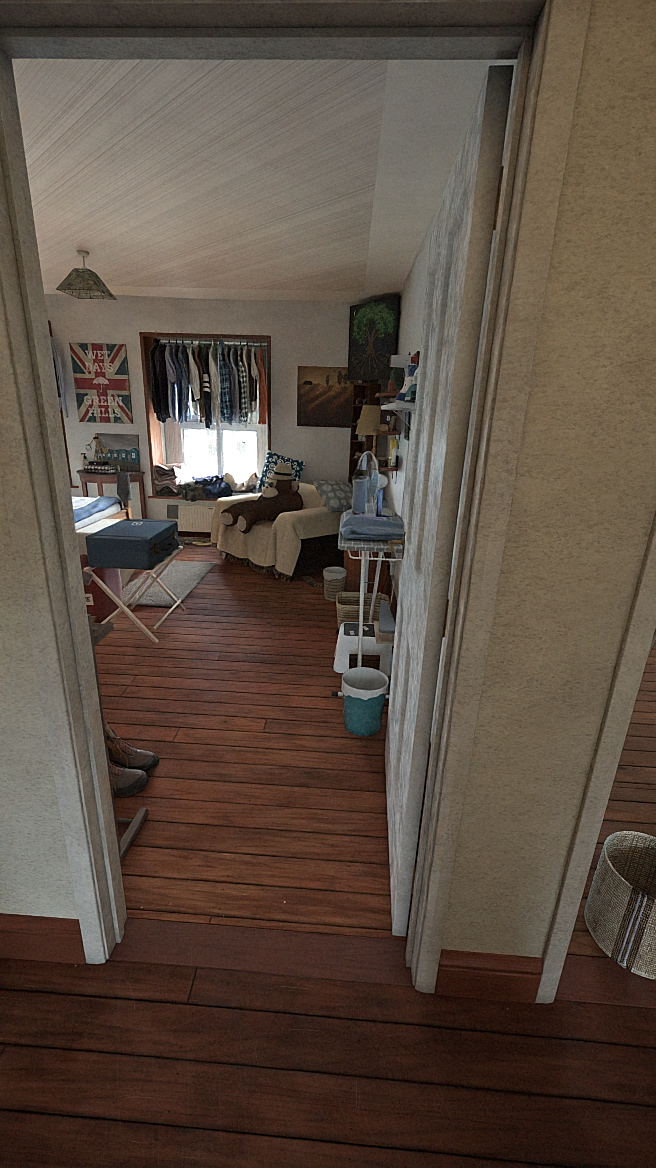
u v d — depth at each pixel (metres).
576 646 0.989
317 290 4.664
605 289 0.788
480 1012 1.281
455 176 1.106
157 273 4.261
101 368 5.300
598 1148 1.052
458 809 1.119
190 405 5.600
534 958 1.269
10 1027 1.220
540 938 1.250
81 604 1.135
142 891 1.568
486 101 0.820
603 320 0.802
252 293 4.849
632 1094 1.137
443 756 1.092
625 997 1.326
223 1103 1.099
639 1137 1.070
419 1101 1.112
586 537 0.917
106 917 1.346
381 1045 1.208
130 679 2.777
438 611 1.115
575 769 1.082
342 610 3.423
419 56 0.795
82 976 1.332
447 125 1.937
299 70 1.670
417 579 1.369
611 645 0.983
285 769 2.118
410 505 1.750
